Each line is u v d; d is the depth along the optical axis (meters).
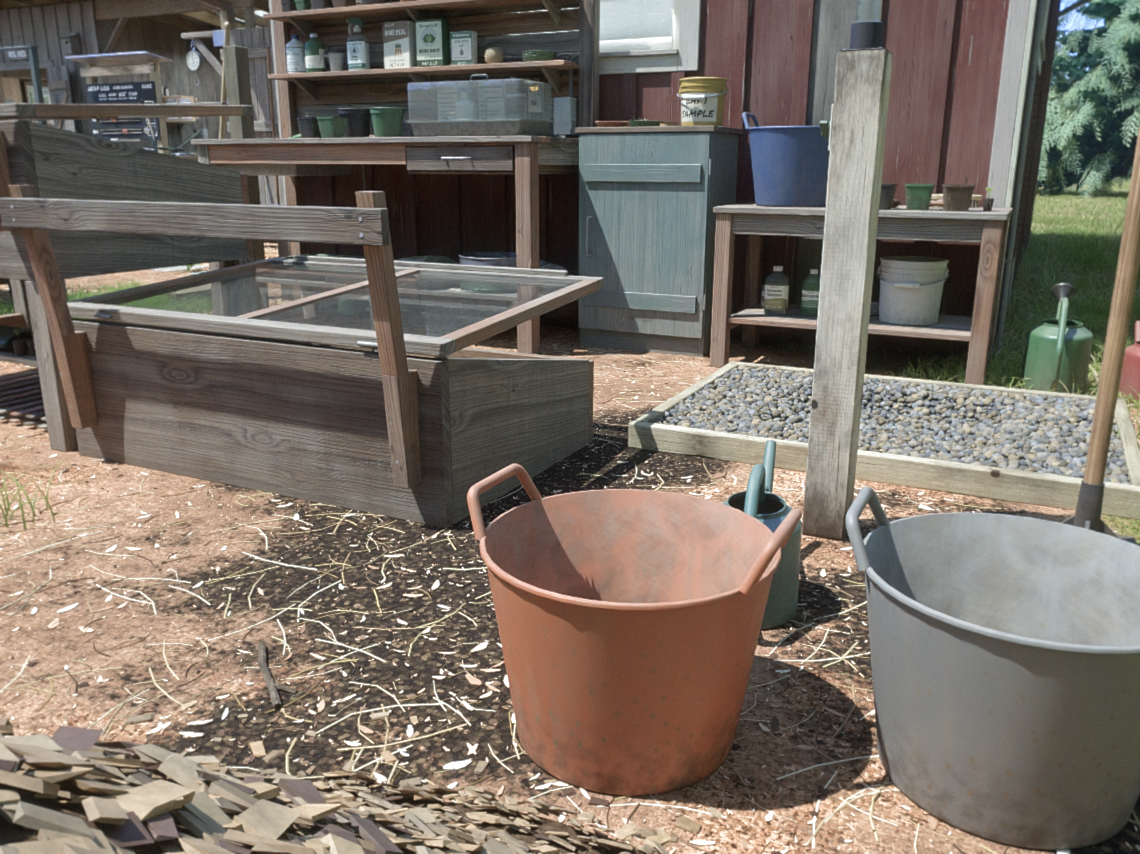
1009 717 1.036
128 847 0.366
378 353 2.042
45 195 2.443
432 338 1.984
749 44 3.886
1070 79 24.622
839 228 1.841
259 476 2.276
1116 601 1.254
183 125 13.959
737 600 1.114
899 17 3.618
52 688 1.423
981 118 3.577
